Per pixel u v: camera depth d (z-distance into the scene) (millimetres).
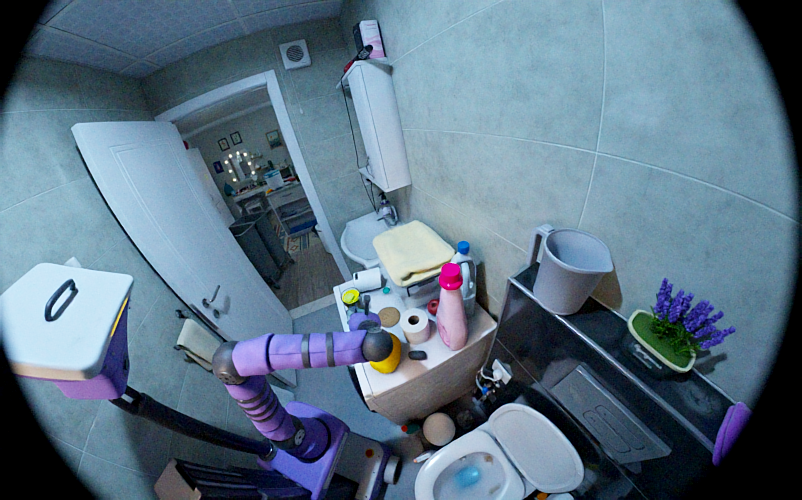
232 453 544
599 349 256
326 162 1468
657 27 108
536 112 347
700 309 128
